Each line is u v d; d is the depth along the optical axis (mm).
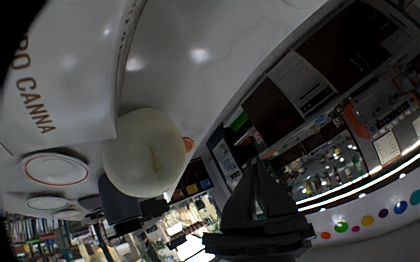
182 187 2244
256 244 55
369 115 691
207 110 176
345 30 420
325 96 849
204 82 120
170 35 50
